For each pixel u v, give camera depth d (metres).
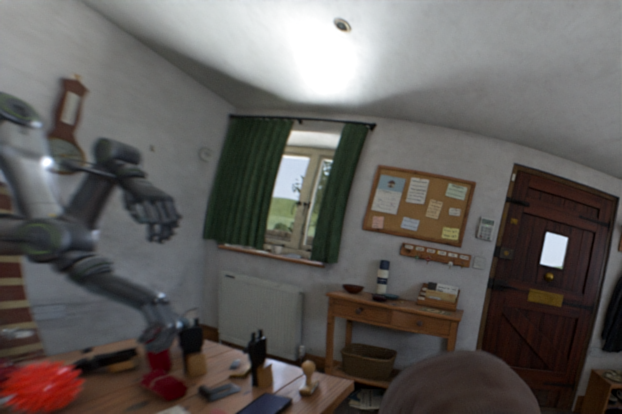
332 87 1.131
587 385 2.186
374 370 1.498
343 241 1.612
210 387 0.311
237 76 0.847
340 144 1.430
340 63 0.930
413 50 0.894
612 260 2.116
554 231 2.016
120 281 0.172
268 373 0.410
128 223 0.654
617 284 2.097
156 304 0.219
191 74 0.713
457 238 1.799
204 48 0.582
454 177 1.729
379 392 1.700
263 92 1.054
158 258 0.888
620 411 2.127
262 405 0.335
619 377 1.914
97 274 0.143
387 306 1.424
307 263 1.529
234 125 1.149
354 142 1.449
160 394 0.211
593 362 2.198
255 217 1.324
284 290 1.436
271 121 1.245
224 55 0.668
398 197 1.659
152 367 0.249
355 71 1.012
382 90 1.212
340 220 1.540
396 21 0.708
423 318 1.497
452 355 0.286
